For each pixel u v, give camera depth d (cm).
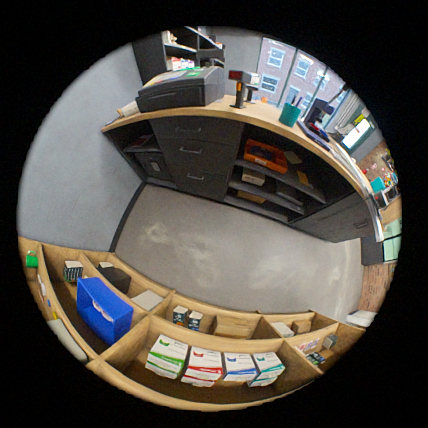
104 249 79.6
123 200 96.2
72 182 34.7
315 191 51.6
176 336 34.1
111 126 36.7
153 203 116.2
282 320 60.5
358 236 44.8
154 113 31.9
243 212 112.2
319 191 51.9
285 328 48.5
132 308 37.7
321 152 23.9
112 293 38.6
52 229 22.7
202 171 69.9
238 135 38.8
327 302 64.9
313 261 90.0
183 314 60.9
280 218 98.6
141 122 69.5
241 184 80.7
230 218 109.9
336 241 78.4
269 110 34.6
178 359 20.4
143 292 66.0
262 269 91.5
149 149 63.4
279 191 78.6
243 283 87.5
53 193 20.9
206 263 94.7
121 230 103.0
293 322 56.3
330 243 96.0
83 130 25.6
